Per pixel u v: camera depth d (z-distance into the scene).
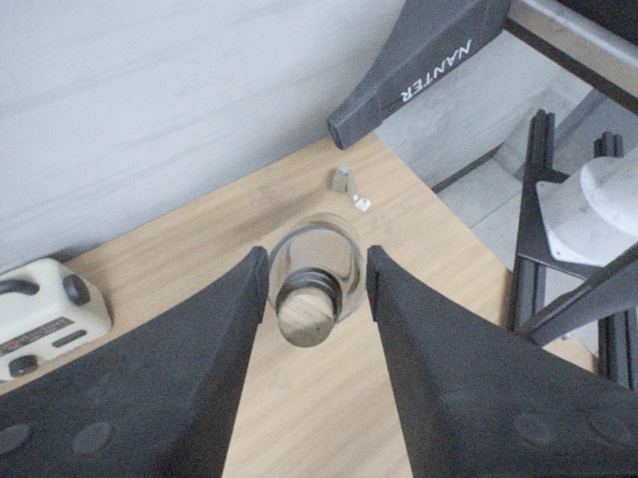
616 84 0.109
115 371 0.056
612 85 0.117
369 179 0.537
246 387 0.383
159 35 0.310
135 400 0.051
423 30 0.114
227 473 0.345
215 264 0.446
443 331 0.067
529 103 1.256
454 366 0.058
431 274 0.471
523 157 1.452
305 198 0.508
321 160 0.545
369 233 0.491
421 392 0.058
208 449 0.056
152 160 0.412
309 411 0.378
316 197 0.511
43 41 0.263
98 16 0.272
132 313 0.407
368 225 0.498
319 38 0.426
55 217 0.390
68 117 0.316
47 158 0.333
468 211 1.421
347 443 0.367
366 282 0.117
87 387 0.053
